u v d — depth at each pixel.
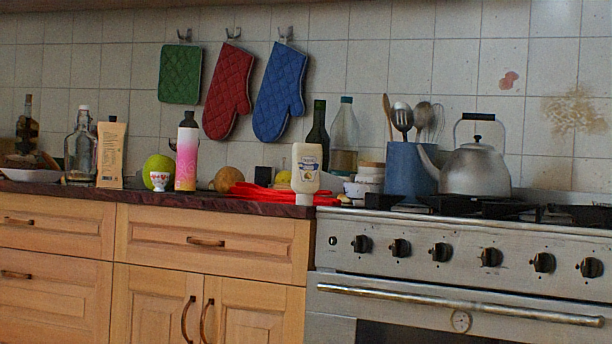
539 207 3.151
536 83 3.814
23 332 4.185
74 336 4.041
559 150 3.764
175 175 3.788
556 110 3.773
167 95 4.659
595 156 3.696
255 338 3.602
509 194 3.668
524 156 3.832
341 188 3.978
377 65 4.157
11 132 5.226
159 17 4.743
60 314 4.087
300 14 4.350
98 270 3.982
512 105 3.860
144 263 3.865
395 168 3.883
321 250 3.488
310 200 3.559
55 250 4.102
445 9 4.008
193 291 3.744
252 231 3.616
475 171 3.620
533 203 3.439
